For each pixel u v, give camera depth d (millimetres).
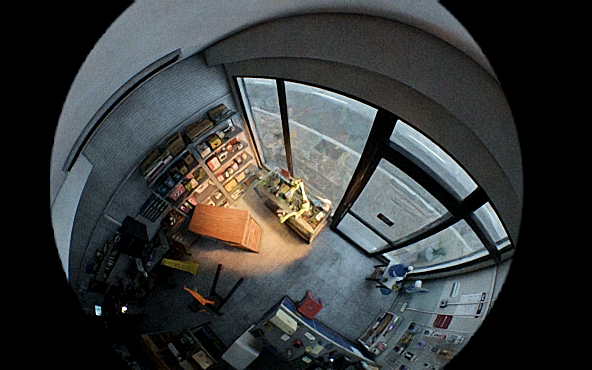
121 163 1083
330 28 402
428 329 495
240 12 251
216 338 1433
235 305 2007
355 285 2042
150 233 1983
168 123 1494
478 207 381
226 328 1702
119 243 1118
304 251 2539
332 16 333
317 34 472
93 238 716
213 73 1551
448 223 665
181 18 119
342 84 854
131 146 1141
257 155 3285
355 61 485
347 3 172
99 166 738
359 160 1302
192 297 2032
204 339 1338
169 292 2018
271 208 2709
